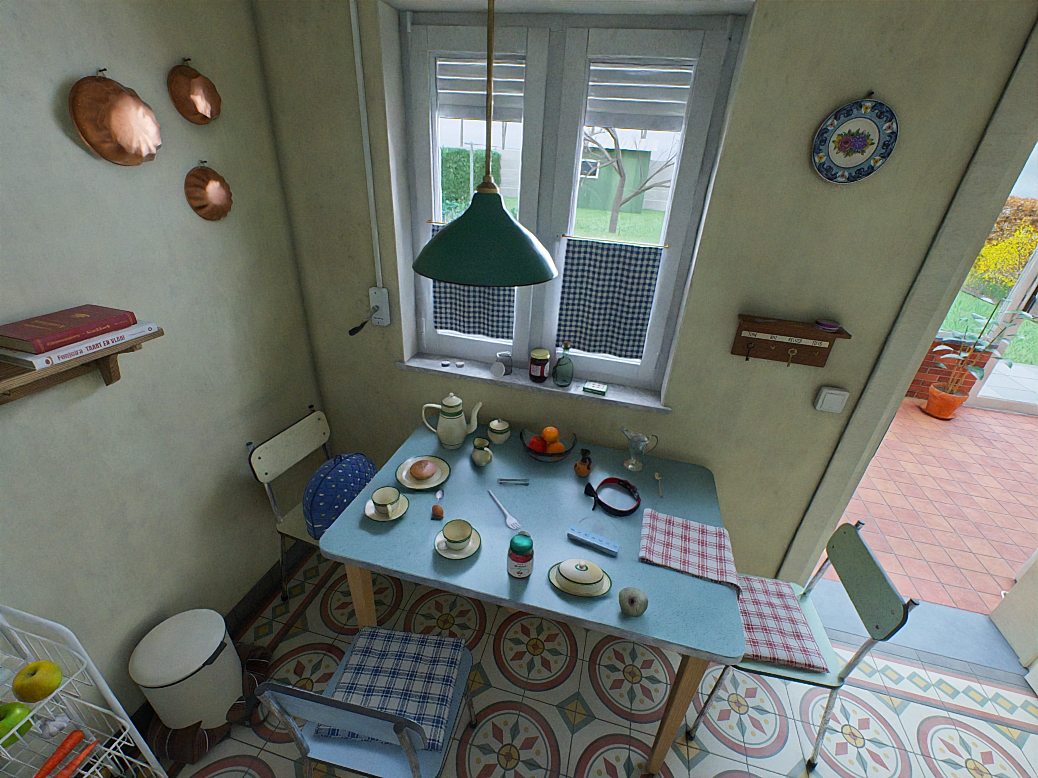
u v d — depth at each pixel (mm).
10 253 1000
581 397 1792
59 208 1070
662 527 1455
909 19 1114
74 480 1197
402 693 1227
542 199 1633
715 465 1797
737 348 1558
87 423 1204
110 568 1327
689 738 1596
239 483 1749
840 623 2055
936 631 2049
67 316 1052
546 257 1048
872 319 1429
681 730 1626
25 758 1195
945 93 1157
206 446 1576
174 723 1431
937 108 1174
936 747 1630
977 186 1211
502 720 1619
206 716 1463
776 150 1296
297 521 1791
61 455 1159
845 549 1467
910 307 1374
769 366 1573
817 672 1382
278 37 1484
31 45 976
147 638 1422
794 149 1285
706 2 1198
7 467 1057
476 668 1775
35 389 1072
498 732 1585
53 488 1154
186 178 1350
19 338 932
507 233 991
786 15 1165
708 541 1414
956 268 1304
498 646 1859
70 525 1206
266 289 1718
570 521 1462
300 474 2097
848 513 2725
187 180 1352
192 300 1435
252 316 1675
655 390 1857
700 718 1550
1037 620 1910
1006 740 1665
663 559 1336
